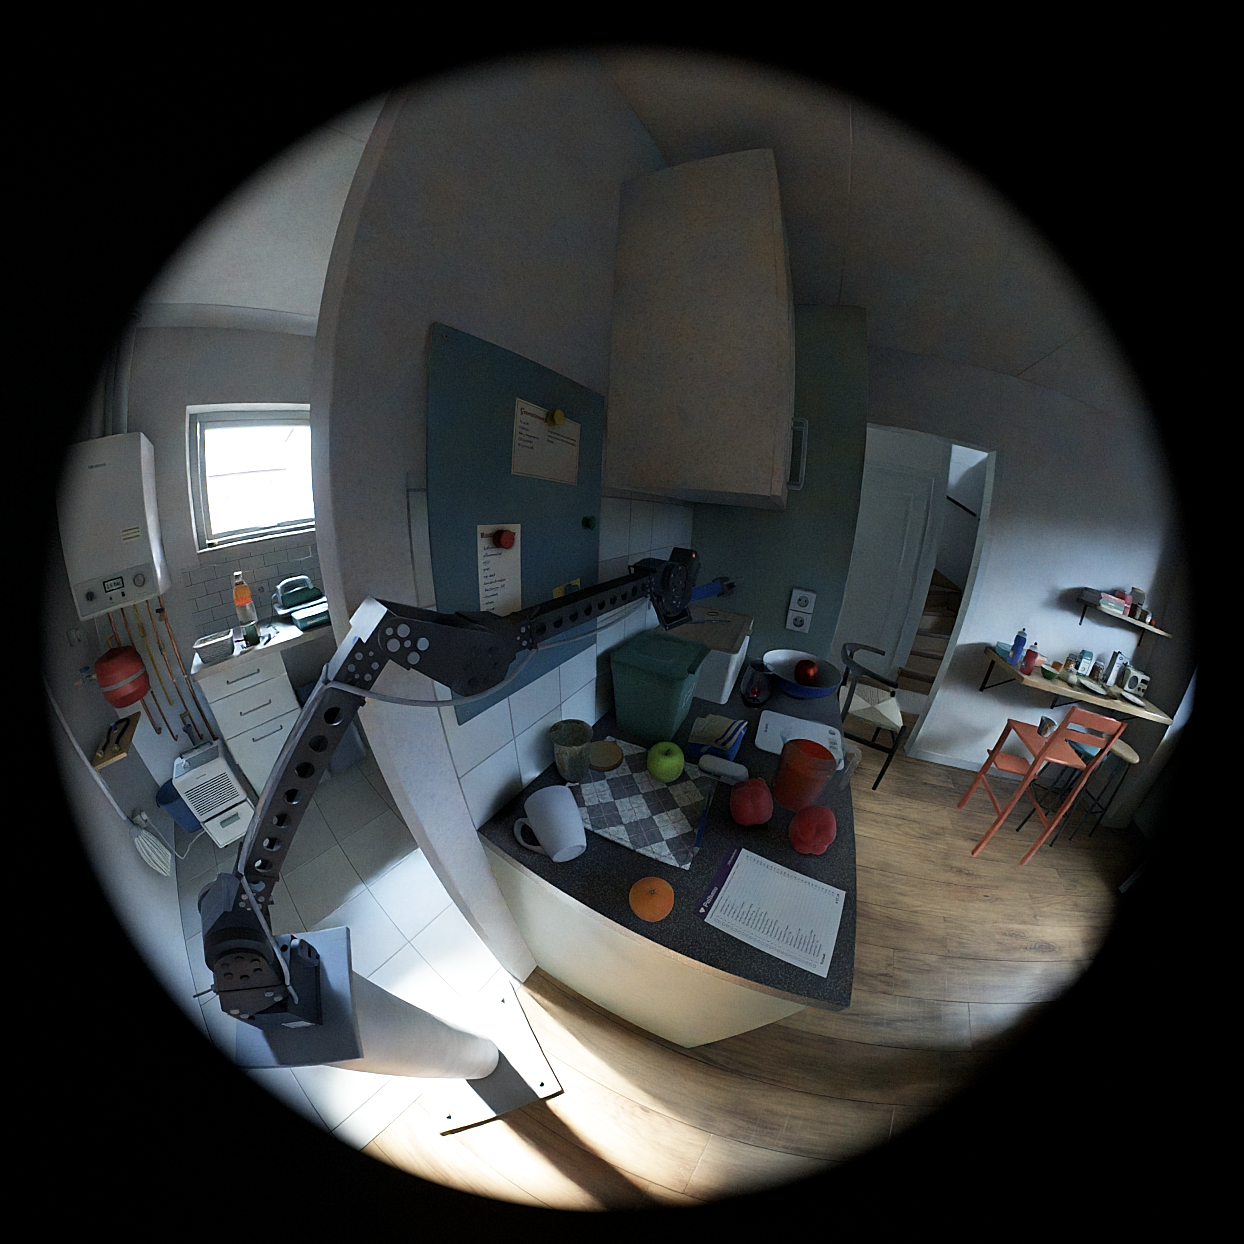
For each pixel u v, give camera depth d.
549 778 0.598
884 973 0.609
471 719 0.426
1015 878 0.698
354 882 0.909
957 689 1.482
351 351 0.187
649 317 0.457
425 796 0.375
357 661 0.206
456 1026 0.389
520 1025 0.572
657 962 0.339
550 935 0.518
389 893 0.918
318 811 1.172
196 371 0.588
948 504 2.745
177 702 0.844
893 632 2.622
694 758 0.669
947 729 1.558
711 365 0.443
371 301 0.178
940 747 1.603
